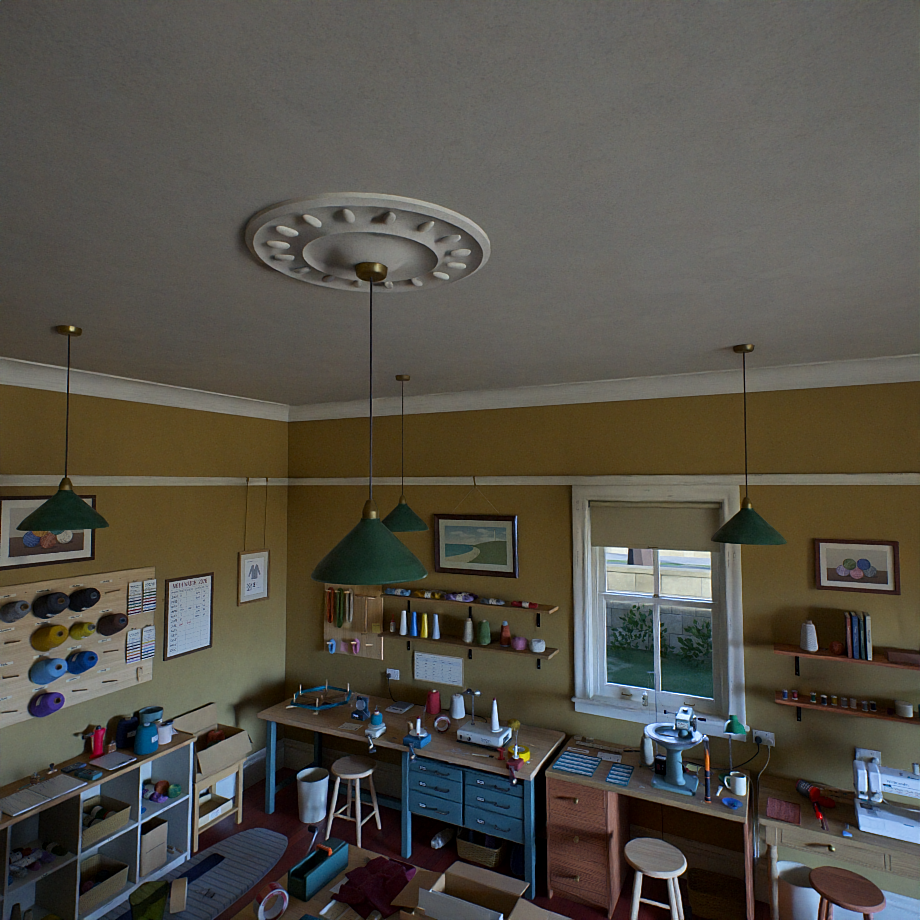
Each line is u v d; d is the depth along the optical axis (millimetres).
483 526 4627
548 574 4406
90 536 3946
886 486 3517
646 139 1268
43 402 3723
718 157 1340
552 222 1660
